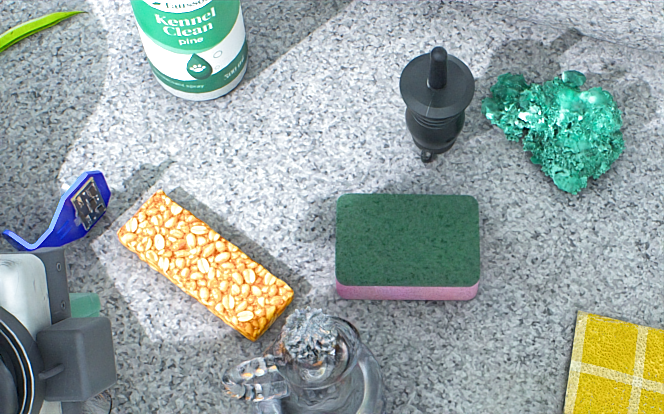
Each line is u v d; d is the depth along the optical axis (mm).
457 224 900
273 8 981
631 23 968
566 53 990
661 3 939
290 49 970
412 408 887
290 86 960
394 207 900
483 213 940
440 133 916
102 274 899
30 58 949
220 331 893
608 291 928
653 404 899
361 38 979
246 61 952
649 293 930
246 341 892
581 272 931
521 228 939
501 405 893
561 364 907
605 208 950
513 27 994
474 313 914
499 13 997
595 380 899
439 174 947
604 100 938
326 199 932
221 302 884
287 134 947
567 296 924
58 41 956
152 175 927
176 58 893
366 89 965
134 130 937
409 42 981
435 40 984
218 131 943
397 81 969
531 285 924
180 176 928
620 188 956
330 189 935
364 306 908
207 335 891
